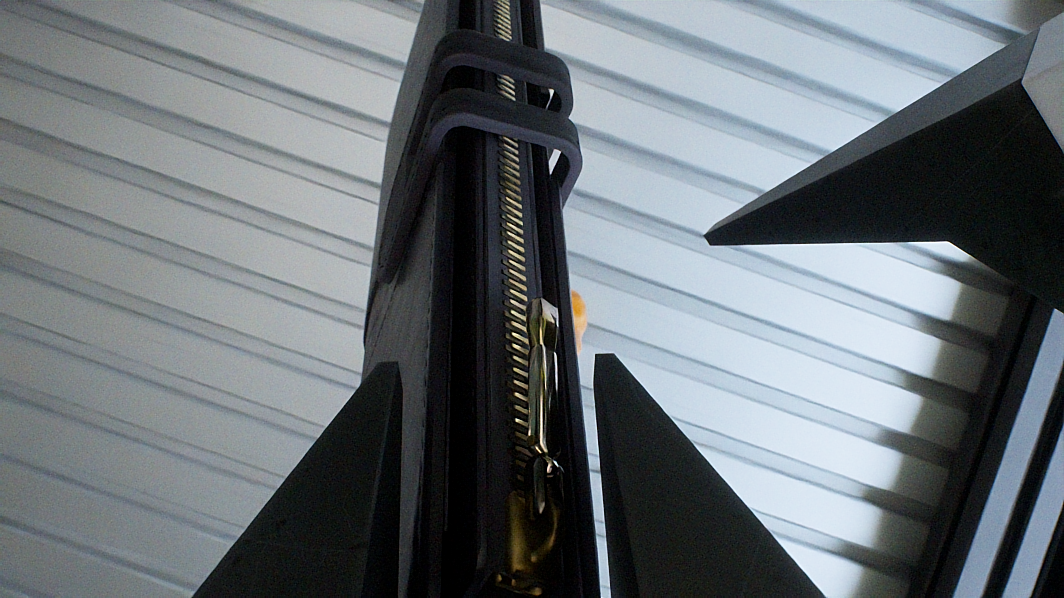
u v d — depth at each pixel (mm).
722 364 461
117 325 454
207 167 454
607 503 102
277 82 454
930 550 455
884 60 473
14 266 464
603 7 459
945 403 464
